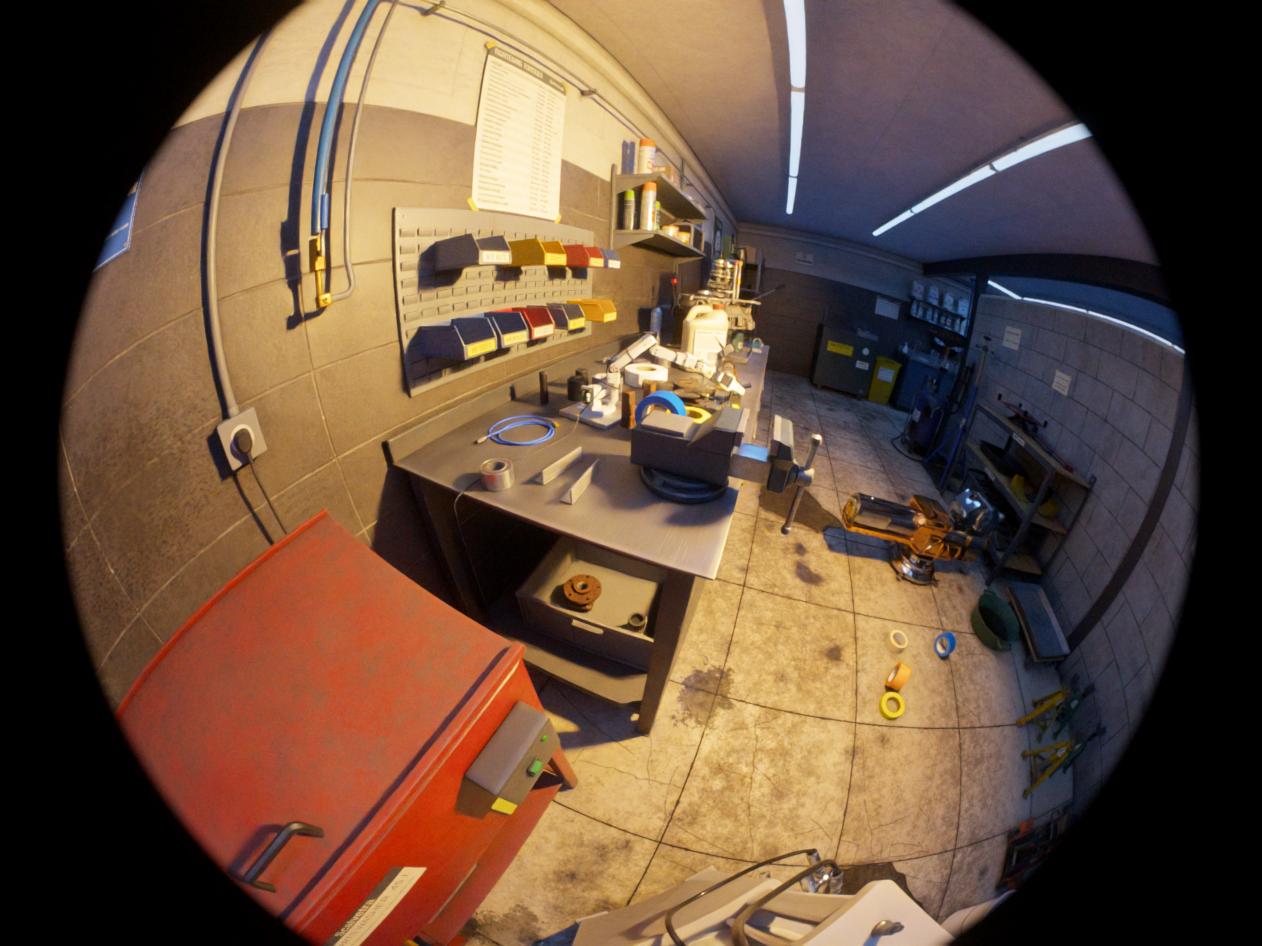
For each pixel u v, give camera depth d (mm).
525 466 728
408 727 238
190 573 245
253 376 355
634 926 270
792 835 596
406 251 571
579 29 566
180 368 199
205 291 201
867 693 1026
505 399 1049
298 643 275
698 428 670
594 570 1390
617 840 638
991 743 587
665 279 2189
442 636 342
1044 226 660
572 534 554
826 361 4541
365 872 90
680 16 474
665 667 702
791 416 3664
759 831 633
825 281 4539
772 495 2291
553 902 420
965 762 584
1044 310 1176
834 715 973
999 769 450
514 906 382
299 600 330
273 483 437
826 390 4852
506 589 1275
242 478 368
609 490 666
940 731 765
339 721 215
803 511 2138
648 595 1289
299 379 453
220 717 127
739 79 898
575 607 1195
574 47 604
